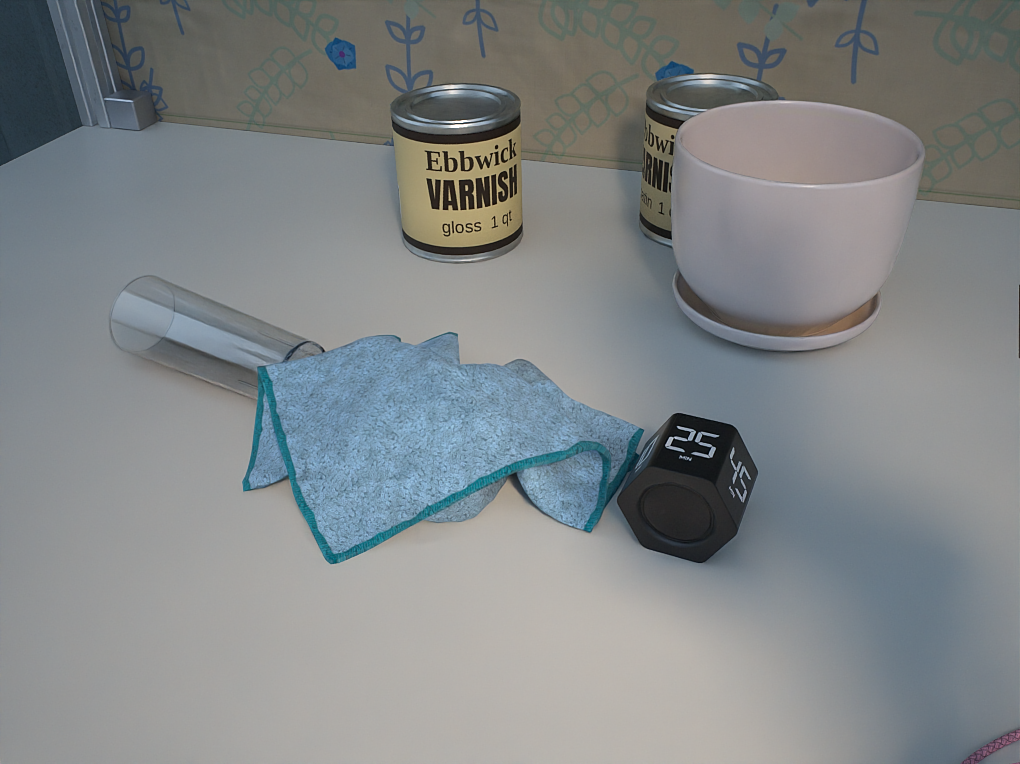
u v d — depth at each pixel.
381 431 0.547
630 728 0.439
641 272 0.805
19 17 1.307
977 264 0.802
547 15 0.933
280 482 0.590
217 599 0.511
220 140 1.093
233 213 0.925
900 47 0.847
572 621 0.492
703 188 0.640
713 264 0.662
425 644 0.482
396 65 1.013
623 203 0.922
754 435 0.617
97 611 0.507
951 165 0.887
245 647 0.484
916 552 0.528
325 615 0.500
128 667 0.476
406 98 0.823
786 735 0.435
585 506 0.552
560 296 0.775
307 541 0.546
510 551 0.535
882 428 0.620
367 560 0.532
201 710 0.453
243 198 0.954
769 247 0.629
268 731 0.443
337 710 0.451
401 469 0.539
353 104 1.054
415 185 0.799
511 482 0.584
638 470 0.519
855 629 0.484
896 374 0.671
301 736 0.440
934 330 0.717
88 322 0.758
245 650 0.482
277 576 0.524
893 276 0.788
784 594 0.504
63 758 0.434
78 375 0.695
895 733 0.434
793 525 0.547
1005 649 0.472
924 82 0.856
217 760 0.431
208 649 0.483
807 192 0.602
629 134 0.970
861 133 0.717
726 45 0.894
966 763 0.417
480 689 0.459
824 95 0.889
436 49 0.988
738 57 0.896
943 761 0.422
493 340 0.721
